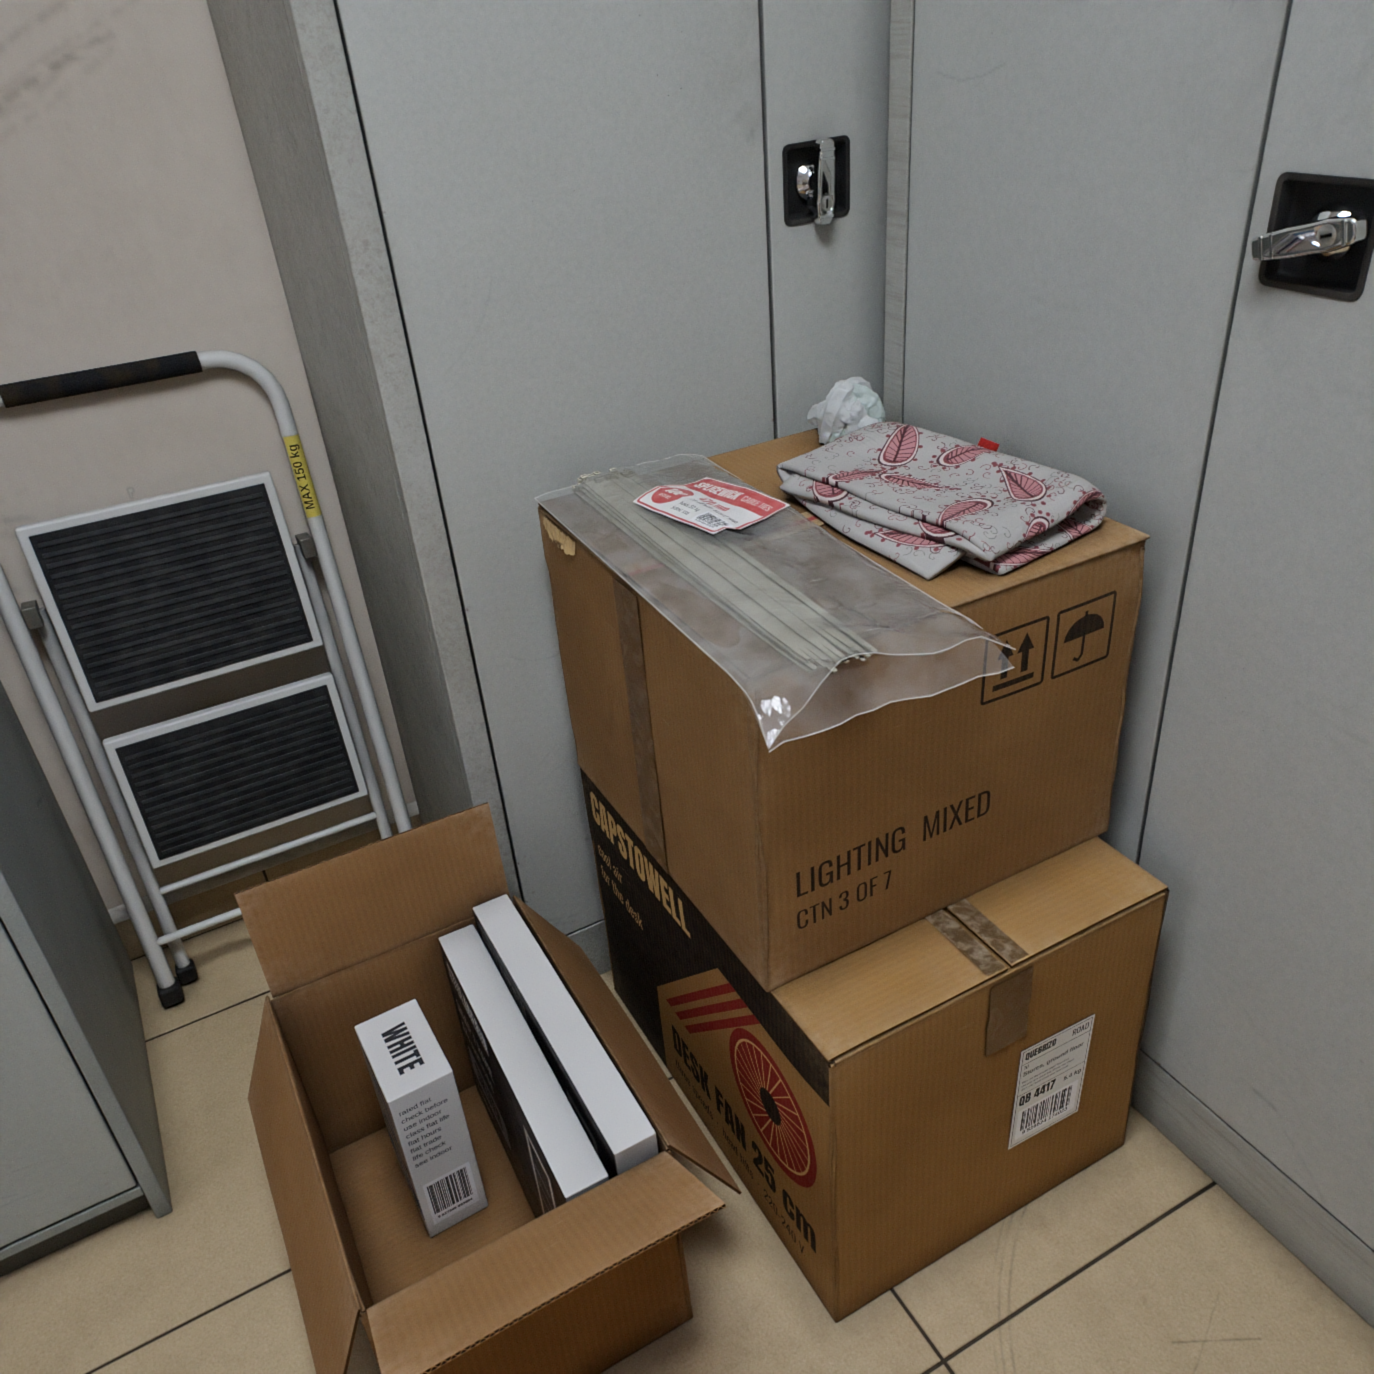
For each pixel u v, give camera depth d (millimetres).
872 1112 1082
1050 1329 1208
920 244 1272
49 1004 1205
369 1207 1380
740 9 1166
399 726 1791
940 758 1062
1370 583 927
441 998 1423
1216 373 992
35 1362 1264
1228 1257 1260
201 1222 1388
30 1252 1356
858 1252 1185
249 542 1537
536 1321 1107
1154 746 1196
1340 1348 1176
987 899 1170
